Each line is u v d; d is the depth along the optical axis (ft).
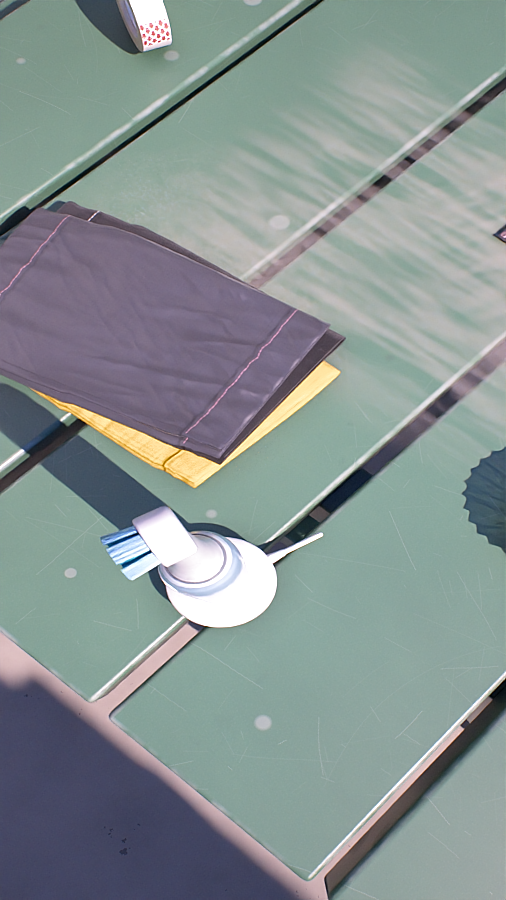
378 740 1.366
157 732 1.371
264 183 1.711
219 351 1.516
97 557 1.464
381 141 1.742
